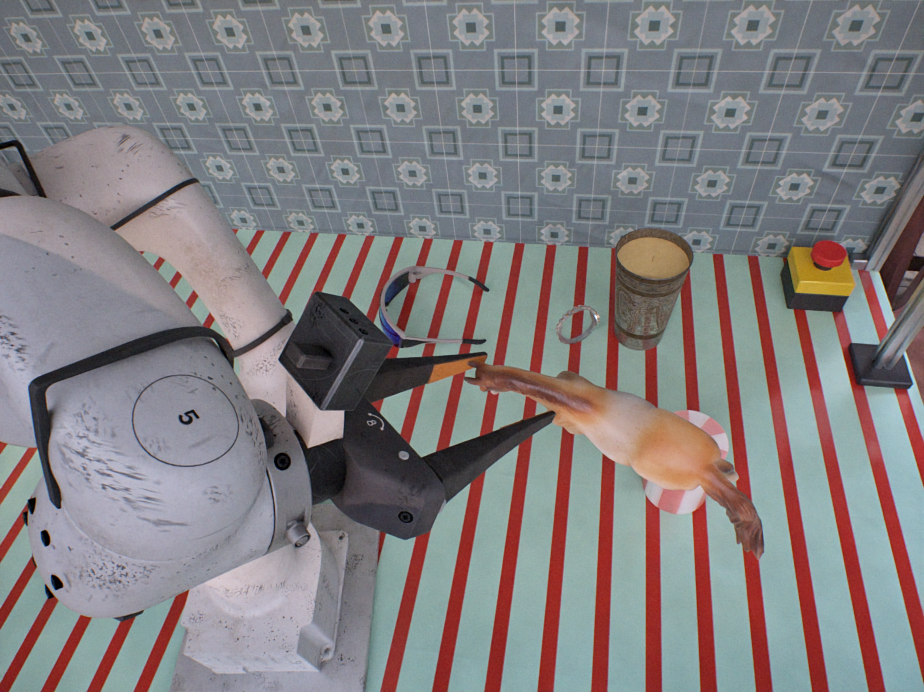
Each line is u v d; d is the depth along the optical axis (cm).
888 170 75.7
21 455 79.2
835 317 81.2
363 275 94.7
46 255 23.2
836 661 56.1
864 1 62.0
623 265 72.6
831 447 69.6
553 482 70.1
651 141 78.6
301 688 58.0
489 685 57.6
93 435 20.8
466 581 64.0
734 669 56.5
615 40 69.7
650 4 66.1
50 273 22.9
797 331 80.4
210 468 21.9
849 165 76.1
